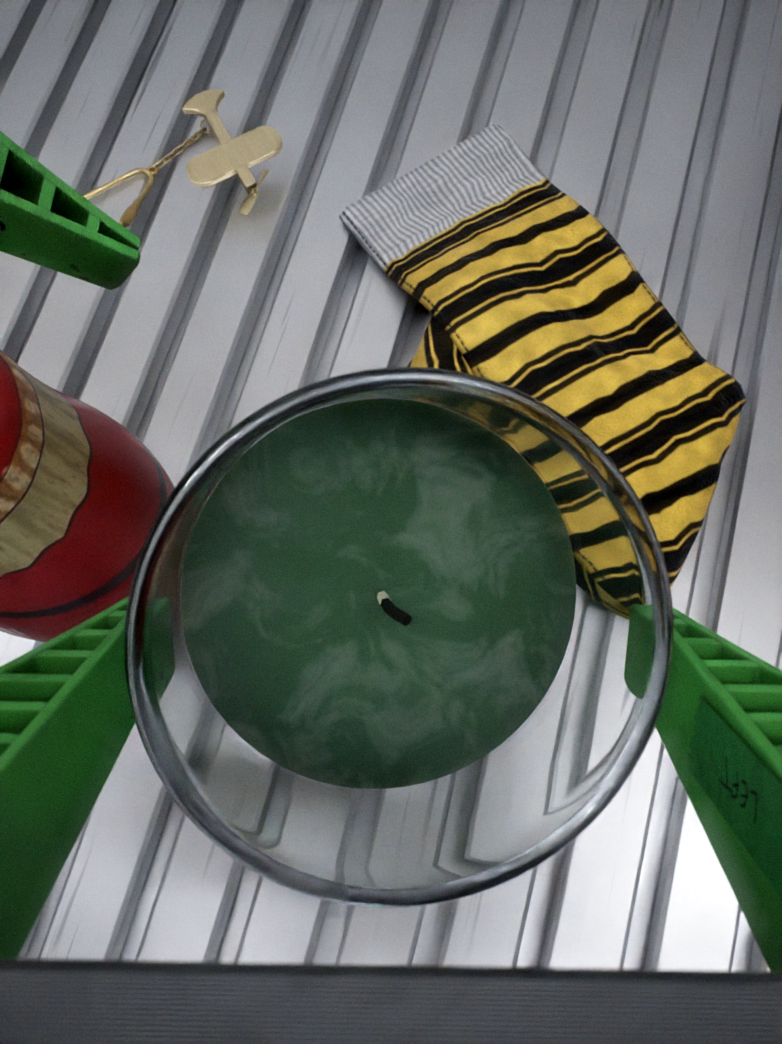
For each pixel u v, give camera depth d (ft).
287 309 1.066
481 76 1.155
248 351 1.098
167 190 1.136
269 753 0.502
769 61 1.115
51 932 0.872
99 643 0.407
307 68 1.177
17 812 0.298
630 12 1.158
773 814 0.293
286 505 0.490
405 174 1.086
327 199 1.110
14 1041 0.171
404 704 0.515
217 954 0.889
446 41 1.170
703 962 0.814
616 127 1.105
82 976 0.187
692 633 0.426
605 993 0.184
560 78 1.184
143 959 0.857
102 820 0.901
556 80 1.159
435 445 0.493
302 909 0.858
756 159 1.072
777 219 1.089
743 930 0.854
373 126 1.138
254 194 1.065
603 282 0.977
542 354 0.921
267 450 0.479
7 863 0.290
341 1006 0.180
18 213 0.433
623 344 0.952
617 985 0.186
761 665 0.379
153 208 1.177
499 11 1.181
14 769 0.295
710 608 0.939
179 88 1.186
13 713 0.332
